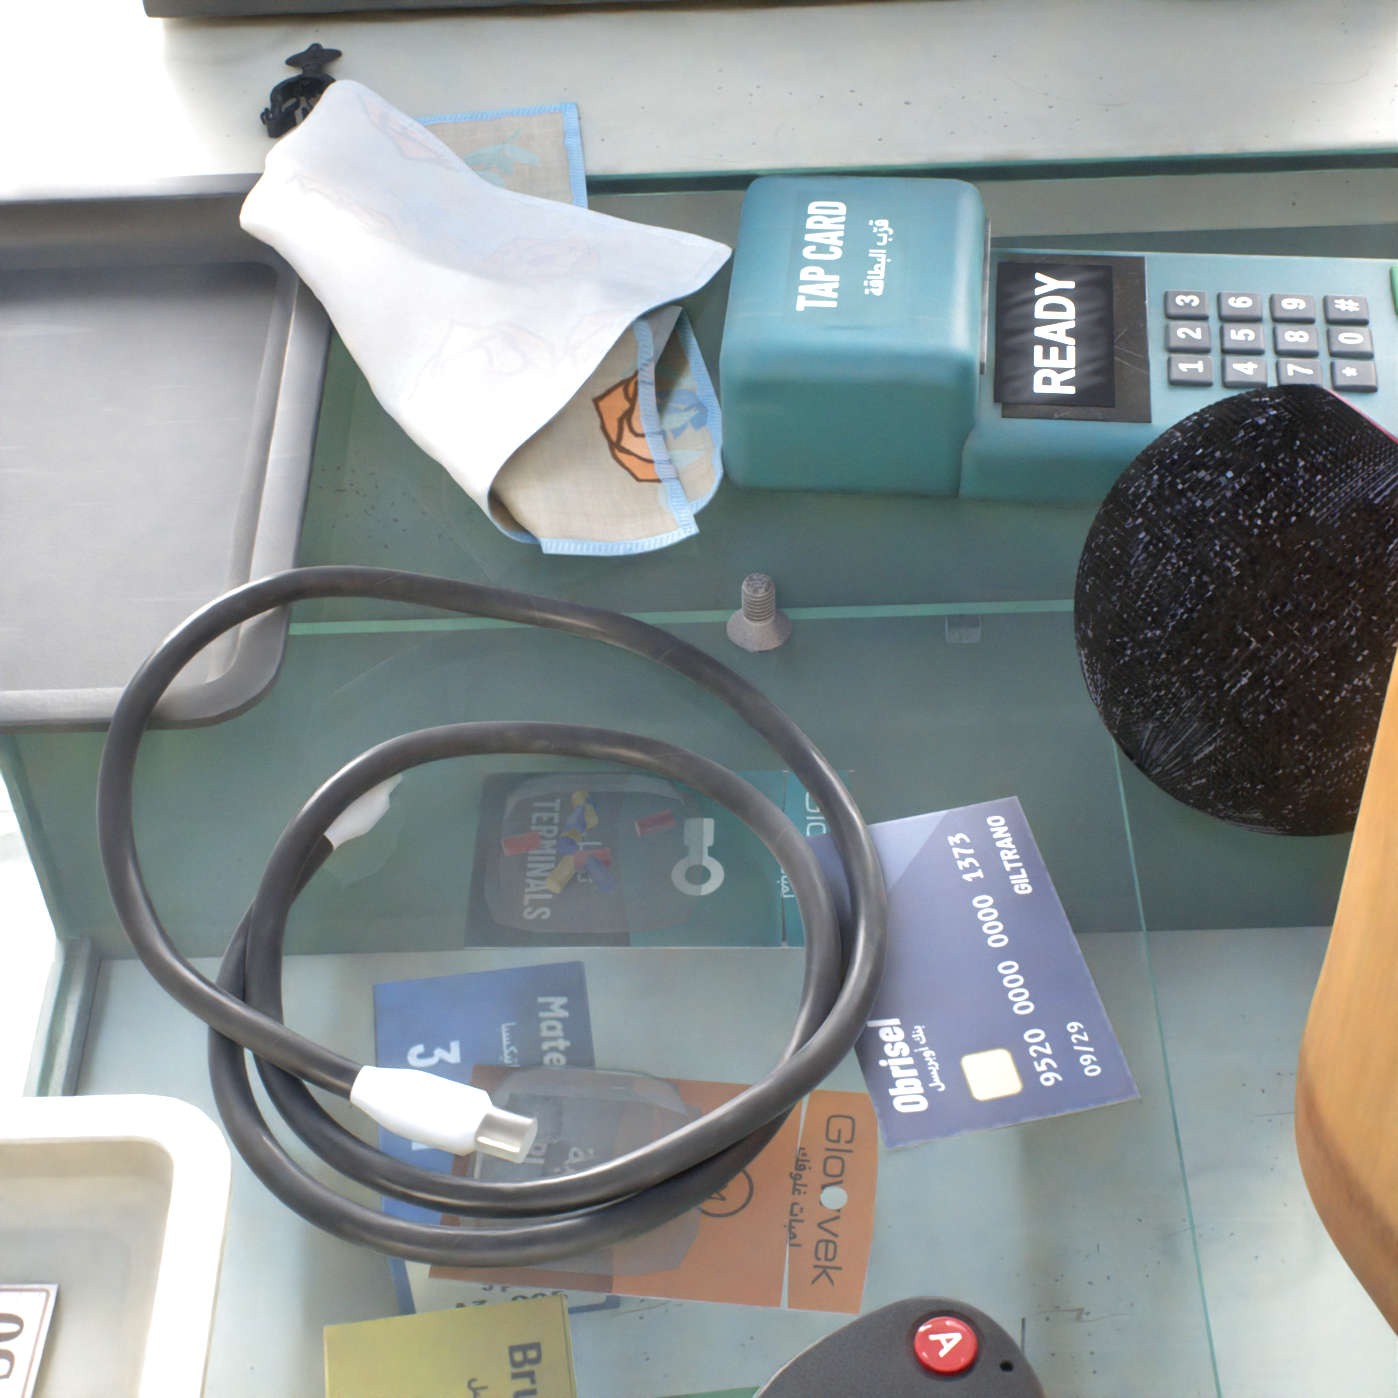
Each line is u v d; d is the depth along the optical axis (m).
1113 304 0.672
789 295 0.644
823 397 0.635
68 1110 0.518
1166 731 0.551
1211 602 0.534
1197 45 0.805
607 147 0.778
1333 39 0.805
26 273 0.740
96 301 0.729
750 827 0.585
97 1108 0.518
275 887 0.561
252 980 0.552
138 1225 0.516
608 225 0.749
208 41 0.827
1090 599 0.564
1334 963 0.477
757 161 0.771
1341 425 0.542
